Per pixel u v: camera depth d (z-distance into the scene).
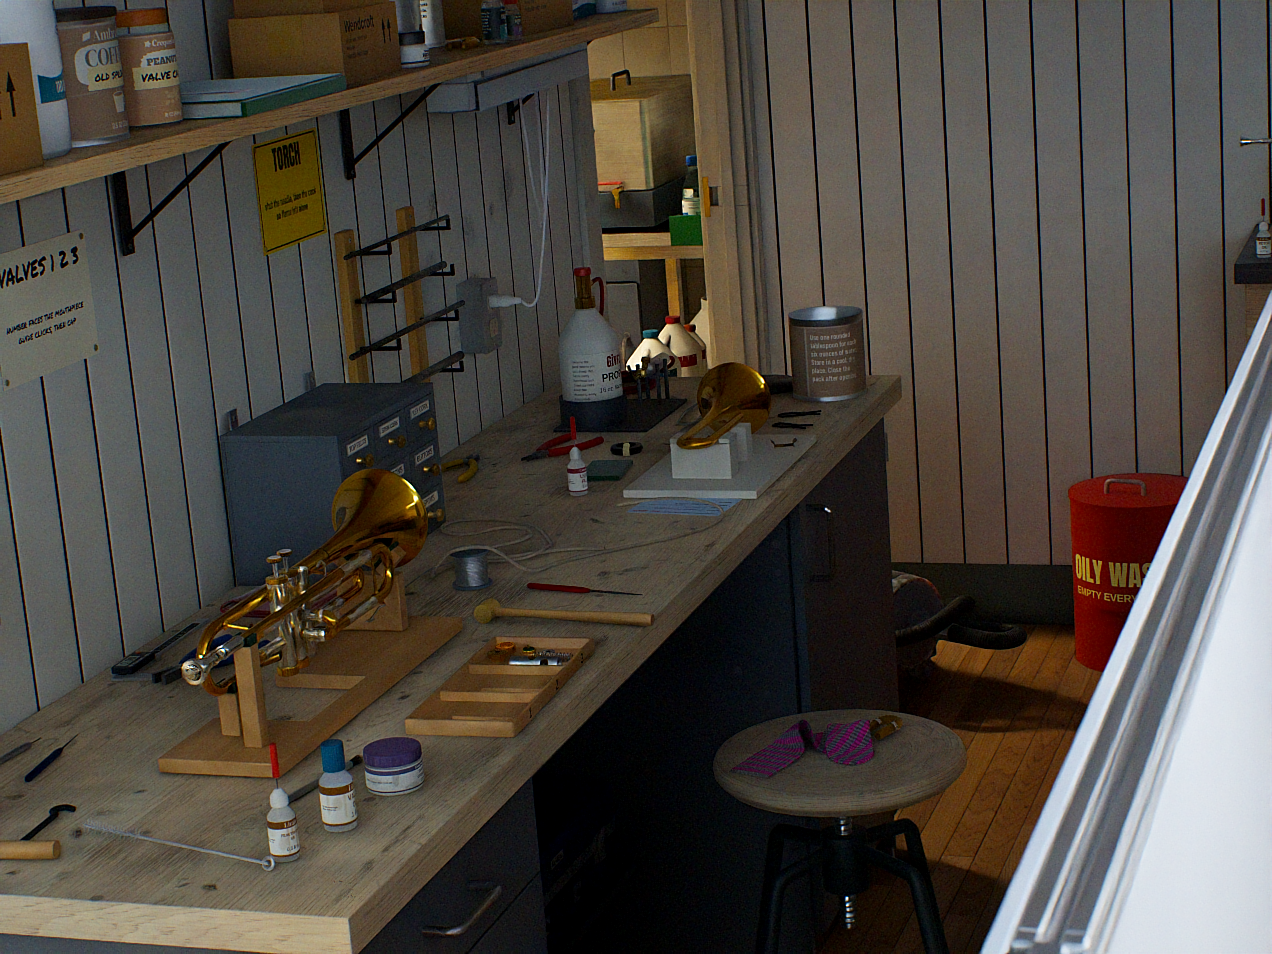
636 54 7.940
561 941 3.726
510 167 4.250
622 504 3.557
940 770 3.297
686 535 3.380
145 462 3.106
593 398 4.025
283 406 3.413
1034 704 5.161
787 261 5.654
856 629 4.117
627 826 3.991
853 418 3.986
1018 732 5.009
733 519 3.442
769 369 5.715
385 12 3.273
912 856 3.529
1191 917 1.044
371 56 3.225
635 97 6.087
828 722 3.505
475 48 3.614
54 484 2.909
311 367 3.540
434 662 2.922
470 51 3.563
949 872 4.362
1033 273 5.483
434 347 3.950
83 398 2.969
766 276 5.679
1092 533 5.262
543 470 3.805
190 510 3.214
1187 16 5.244
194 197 3.219
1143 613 0.899
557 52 3.949
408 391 3.447
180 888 2.319
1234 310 5.366
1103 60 5.320
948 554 5.708
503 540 3.428
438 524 3.517
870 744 3.396
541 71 3.866
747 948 3.978
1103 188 5.388
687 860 3.972
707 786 3.928
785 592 3.804
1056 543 5.621
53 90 2.527
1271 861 1.432
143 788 2.586
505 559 3.316
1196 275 5.373
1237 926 1.237
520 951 2.700
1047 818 0.720
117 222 3.040
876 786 3.257
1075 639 5.415
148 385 3.112
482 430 4.142
